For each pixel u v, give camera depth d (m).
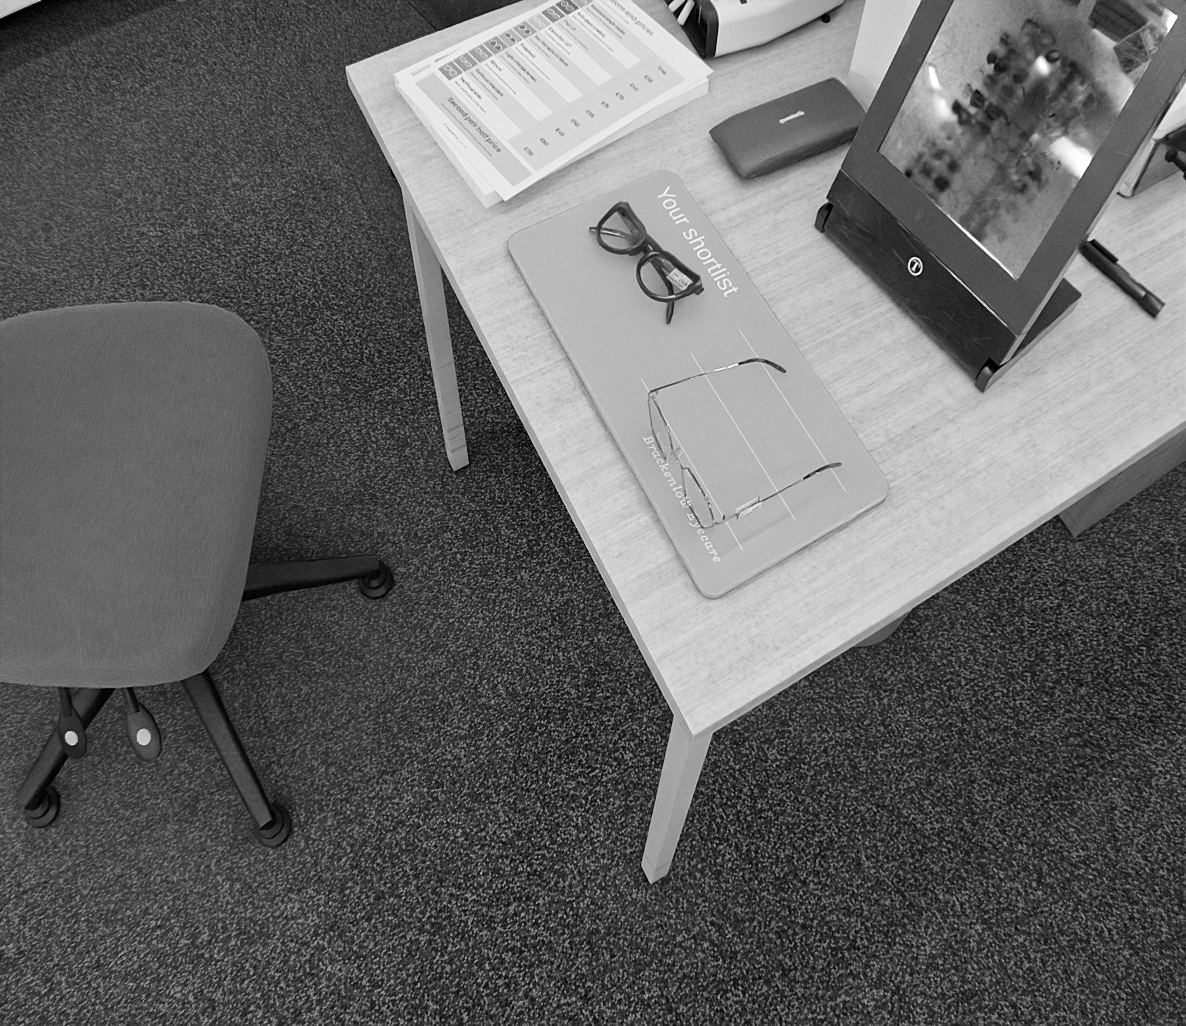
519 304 0.981
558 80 1.105
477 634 1.618
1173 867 1.453
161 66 2.243
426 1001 1.365
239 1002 1.354
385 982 1.375
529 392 0.934
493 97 1.091
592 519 0.875
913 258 0.953
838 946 1.406
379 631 1.617
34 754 1.506
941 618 1.642
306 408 1.809
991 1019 1.358
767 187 1.059
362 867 1.447
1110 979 1.379
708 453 0.895
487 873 1.448
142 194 2.052
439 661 1.596
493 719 1.554
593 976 1.385
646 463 0.890
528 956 1.396
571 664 1.598
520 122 1.073
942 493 0.893
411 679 1.581
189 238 1.994
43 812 1.436
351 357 1.861
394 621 1.625
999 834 1.480
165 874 1.432
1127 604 1.656
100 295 1.926
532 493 1.736
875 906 1.432
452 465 1.735
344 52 2.258
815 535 0.860
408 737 1.539
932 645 1.620
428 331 1.468
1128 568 1.687
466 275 0.997
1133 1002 1.363
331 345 1.873
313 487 1.735
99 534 1.147
